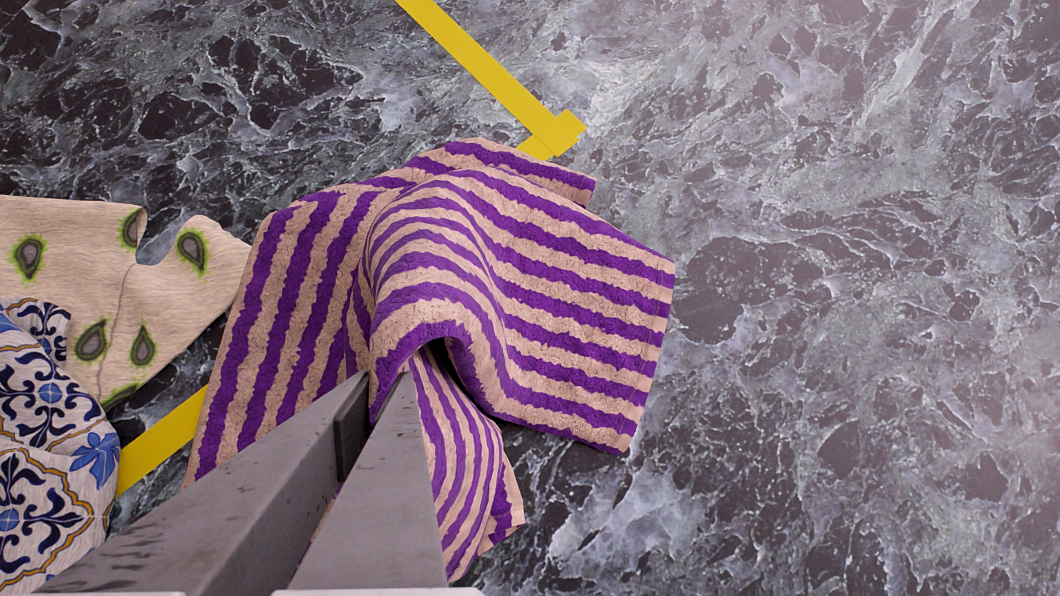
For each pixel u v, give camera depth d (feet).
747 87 1.216
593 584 0.910
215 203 1.114
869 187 1.143
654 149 1.165
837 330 1.048
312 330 0.981
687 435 0.985
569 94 1.205
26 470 0.844
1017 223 1.122
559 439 0.981
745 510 0.948
